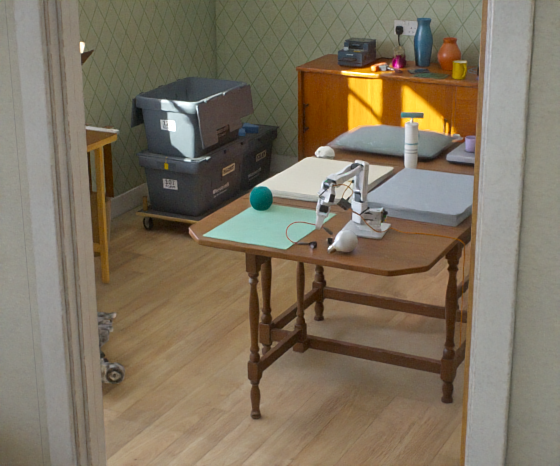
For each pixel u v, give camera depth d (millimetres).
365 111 6890
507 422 2243
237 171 6844
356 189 4290
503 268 2143
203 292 5812
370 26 7188
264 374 4950
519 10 1989
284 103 7610
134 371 4984
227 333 5350
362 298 5340
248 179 7363
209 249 6393
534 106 2044
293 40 7447
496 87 2047
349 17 7232
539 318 2159
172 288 5864
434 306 5201
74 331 2688
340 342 4850
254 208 4589
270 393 4786
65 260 2620
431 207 4463
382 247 4194
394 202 4523
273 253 4166
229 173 6758
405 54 7142
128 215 6950
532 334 2174
